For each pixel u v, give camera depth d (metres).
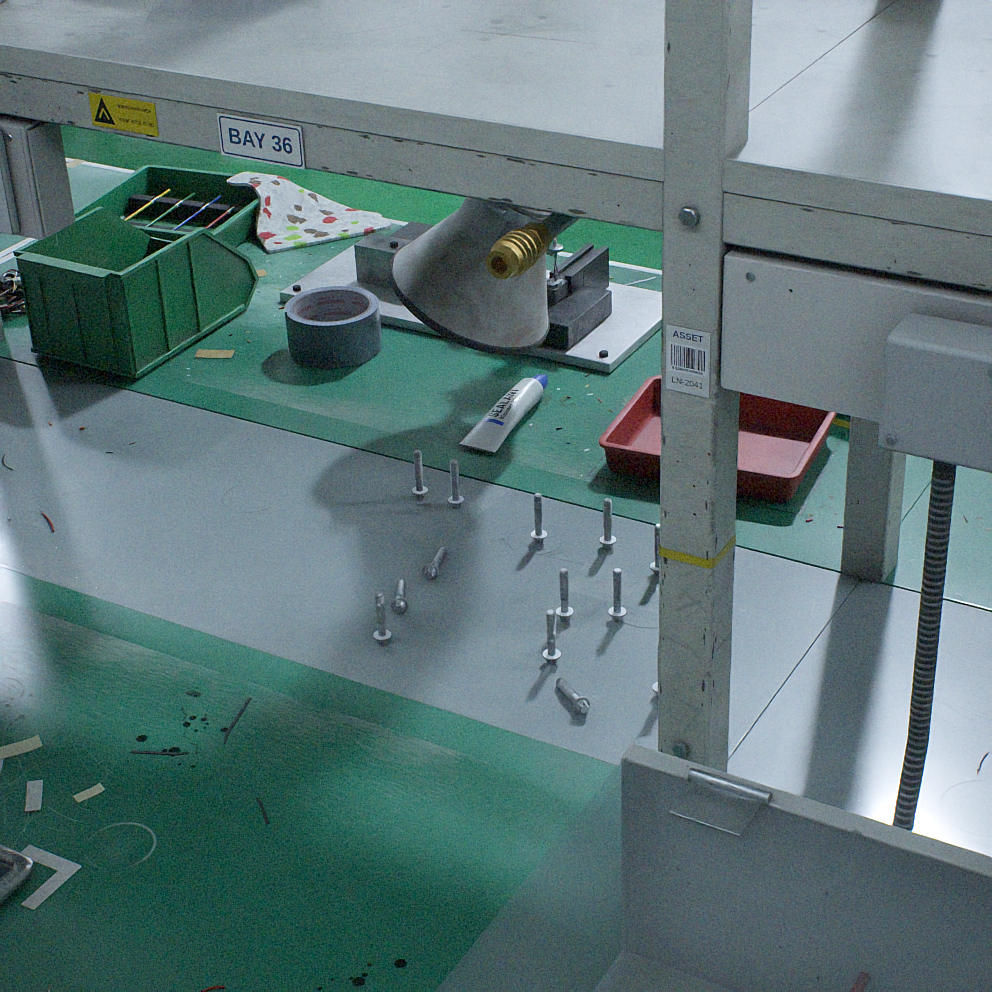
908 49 1.268
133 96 1.313
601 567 1.671
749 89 1.111
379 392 1.978
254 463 1.858
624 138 1.138
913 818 1.196
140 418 1.949
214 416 1.947
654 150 1.123
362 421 1.924
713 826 1.060
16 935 1.292
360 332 2.021
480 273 1.782
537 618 1.605
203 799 1.411
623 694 1.508
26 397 2.000
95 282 1.963
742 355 1.156
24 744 1.476
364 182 4.737
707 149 1.102
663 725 1.332
